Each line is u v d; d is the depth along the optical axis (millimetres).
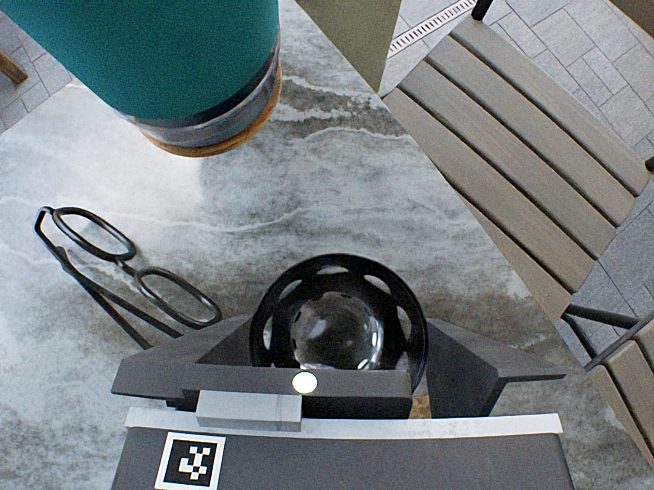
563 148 648
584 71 1506
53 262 276
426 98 652
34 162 287
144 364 108
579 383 276
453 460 92
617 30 1545
